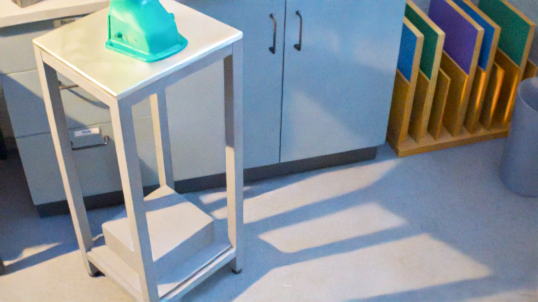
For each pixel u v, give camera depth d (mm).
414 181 2630
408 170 2684
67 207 2415
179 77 1560
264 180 2616
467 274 2237
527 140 2414
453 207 2511
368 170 2679
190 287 2027
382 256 2305
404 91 2586
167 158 2214
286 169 2625
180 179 2415
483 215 2476
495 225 2433
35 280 2166
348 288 2187
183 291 2006
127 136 1510
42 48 1600
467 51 2618
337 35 2223
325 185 2601
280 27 2138
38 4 1859
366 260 2289
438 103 2697
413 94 2618
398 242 2360
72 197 1943
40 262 2232
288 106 2353
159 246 1985
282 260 2283
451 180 2639
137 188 1620
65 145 1831
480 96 2698
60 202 2390
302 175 2646
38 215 2419
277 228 2407
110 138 2209
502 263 2277
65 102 2069
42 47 1597
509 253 2316
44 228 2366
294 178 2630
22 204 2464
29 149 2135
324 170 2673
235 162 1904
